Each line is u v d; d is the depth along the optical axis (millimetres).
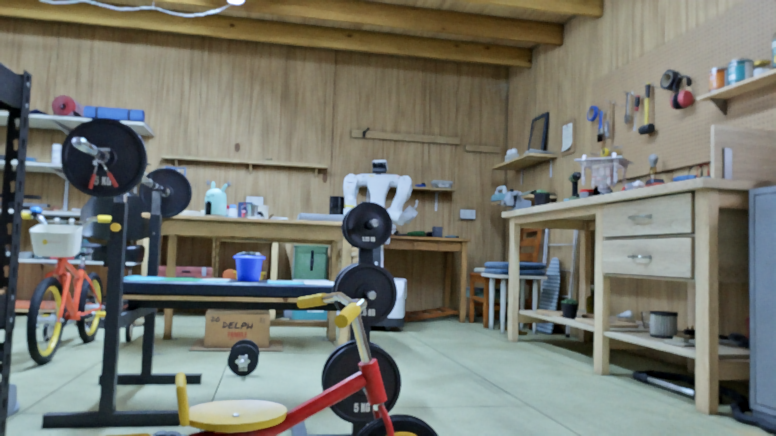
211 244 5360
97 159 1669
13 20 5146
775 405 2092
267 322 3399
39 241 2793
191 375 2458
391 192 5706
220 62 5464
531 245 5058
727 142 2296
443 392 2470
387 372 1728
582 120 4505
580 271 4257
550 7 4205
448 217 5801
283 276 5467
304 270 5219
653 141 3602
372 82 5729
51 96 5171
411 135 5752
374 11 4577
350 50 5682
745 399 2391
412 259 5709
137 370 2702
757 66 2765
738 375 2284
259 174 5476
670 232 2480
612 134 4046
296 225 3287
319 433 1846
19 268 5048
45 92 5163
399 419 1223
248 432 1126
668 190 2444
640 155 3724
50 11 4691
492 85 5965
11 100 1005
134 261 4181
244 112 5480
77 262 4675
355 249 3148
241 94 5484
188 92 5394
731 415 2249
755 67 2855
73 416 1818
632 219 2739
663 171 3537
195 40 5431
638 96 3705
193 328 4213
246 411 1164
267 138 5508
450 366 3071
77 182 1679
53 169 4806
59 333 2925
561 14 4692
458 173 5846
